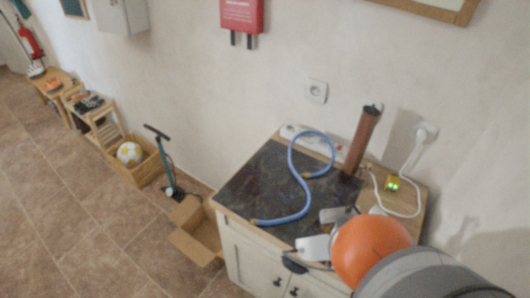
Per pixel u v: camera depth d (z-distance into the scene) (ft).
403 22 1.999
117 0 3.403
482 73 1.803
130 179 6.117
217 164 5.302
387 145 2.834
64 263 4.643
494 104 1.863
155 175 6.546
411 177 2.848
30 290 4.169
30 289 4.183
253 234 2.735
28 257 4.658
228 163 5.036
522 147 1.386
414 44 2.050
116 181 6.445
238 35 3.190
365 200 2.637
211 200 2.648
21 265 4.519
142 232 5.384
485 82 1.823
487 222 1.434
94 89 7.357
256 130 4.033
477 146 2.079
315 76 2.909
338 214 1.784
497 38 1.624
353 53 2.481
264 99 3.575
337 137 3.213
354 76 2.622
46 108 9.269
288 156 3.004
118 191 6.202
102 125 7.508
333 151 2.954
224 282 4.651
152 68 4.747
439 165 2.529
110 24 3.886
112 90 6.492
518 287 1.018
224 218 2.875
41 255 4.717
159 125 5.883
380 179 2.851
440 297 0.477
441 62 1.979
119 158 6.316
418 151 2.617
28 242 4.918
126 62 5.220
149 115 5.916
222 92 3.989
